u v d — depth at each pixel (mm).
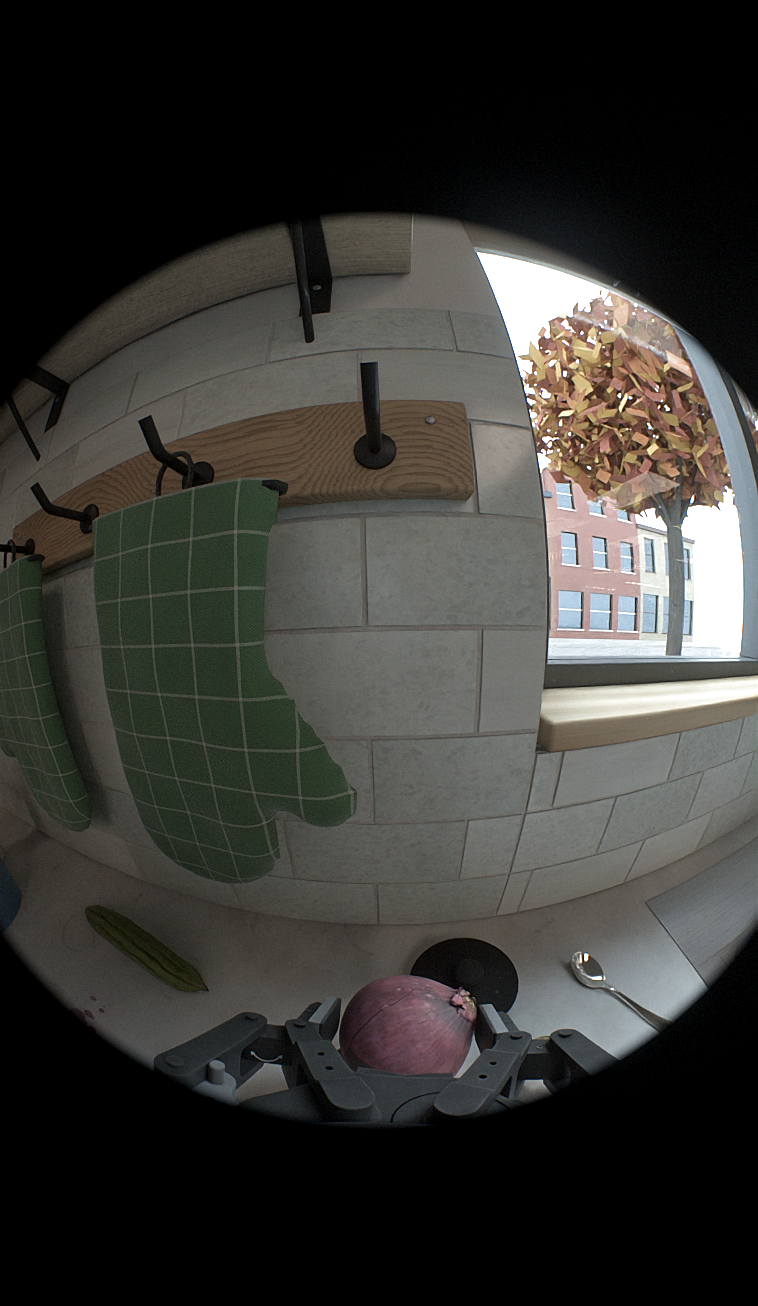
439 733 201
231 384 155
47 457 162
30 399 124
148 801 161
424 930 236
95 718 213
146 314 112
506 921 232
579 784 206
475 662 191
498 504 171
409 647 191
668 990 89
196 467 151
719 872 175
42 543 164
